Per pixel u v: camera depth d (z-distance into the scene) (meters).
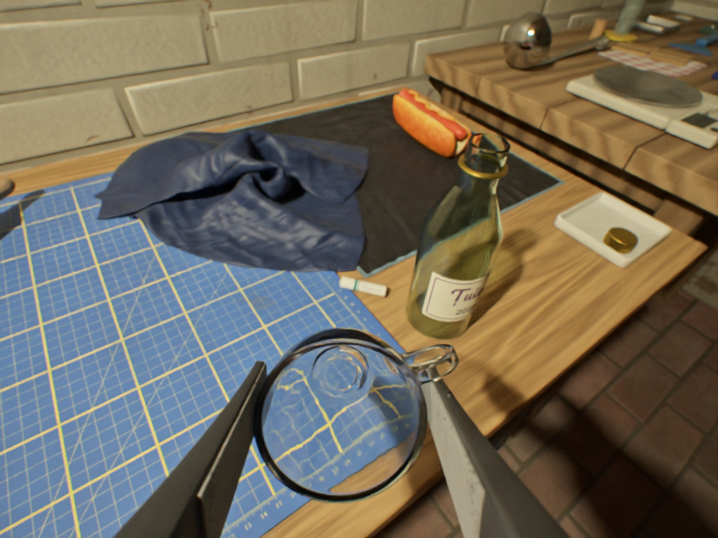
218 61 0.540
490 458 0.105
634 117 0.556
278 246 0.392
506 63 0.713
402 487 0.249
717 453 1.035
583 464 0.995
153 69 0.499
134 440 0.256
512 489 0.094
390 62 0.707
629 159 0.519
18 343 0.302
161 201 0.416
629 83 0.593
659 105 0.547
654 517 0.919
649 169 0.499
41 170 0.473
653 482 0.975
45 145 0.481
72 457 0.247
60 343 0.304
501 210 0.469
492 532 0.090
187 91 0.537
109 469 0.243
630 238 0.417
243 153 0.412
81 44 0.444
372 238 0.418
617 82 0.593
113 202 0.426
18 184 0.451
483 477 0.099
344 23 0.612
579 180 0.531
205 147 0.506
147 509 0.086
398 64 0.720
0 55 0.411
